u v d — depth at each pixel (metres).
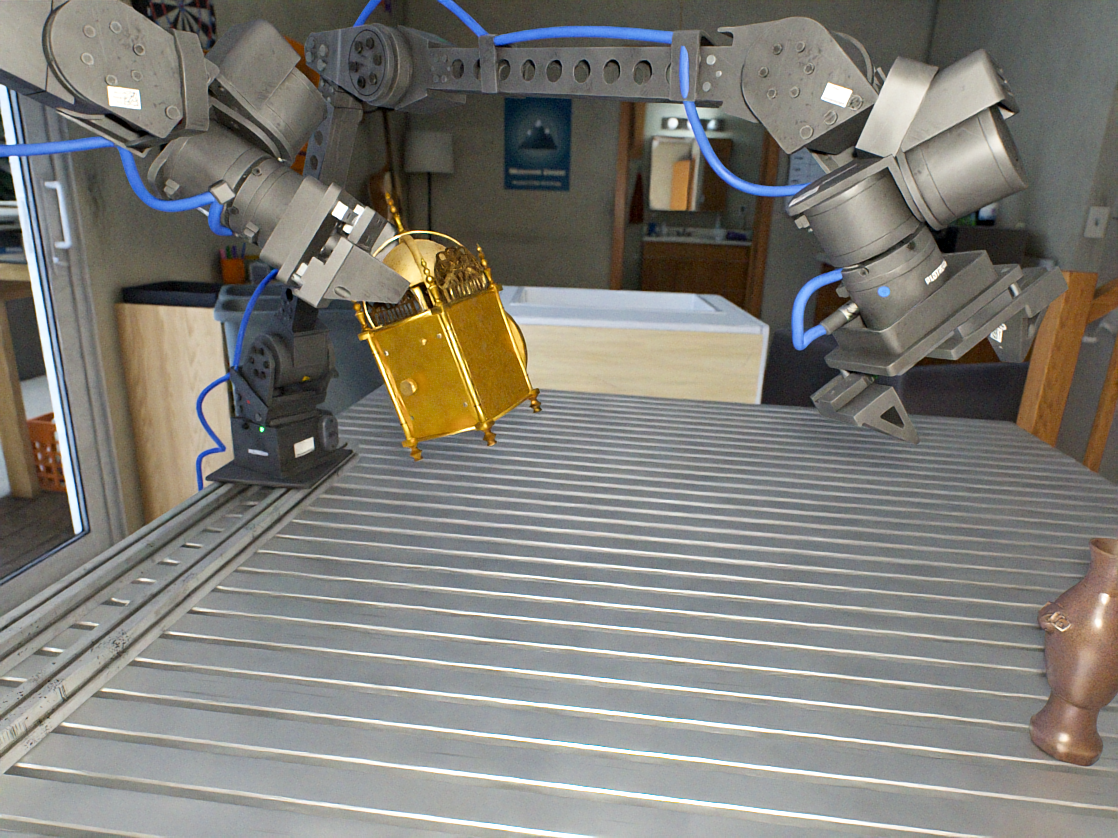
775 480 1.076
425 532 0.863
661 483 1.045
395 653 0.633
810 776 0.520
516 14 4.538
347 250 0.428
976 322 0.431
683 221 7.278
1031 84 3.177
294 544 0.819
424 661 0.626
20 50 0.376
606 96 0.522
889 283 0.427
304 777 0.495
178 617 0.665
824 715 0.579
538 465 1.095
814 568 0.819
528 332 1.874
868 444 1.264
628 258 7.438
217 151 0.453
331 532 0.851
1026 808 0.507
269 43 0.457
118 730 0.531
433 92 0.638
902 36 4.361
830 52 0.403
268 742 0.525
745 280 6.866
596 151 4.725
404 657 0.629
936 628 0.708
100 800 0.470
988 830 0.477
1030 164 3.139
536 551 0.827
